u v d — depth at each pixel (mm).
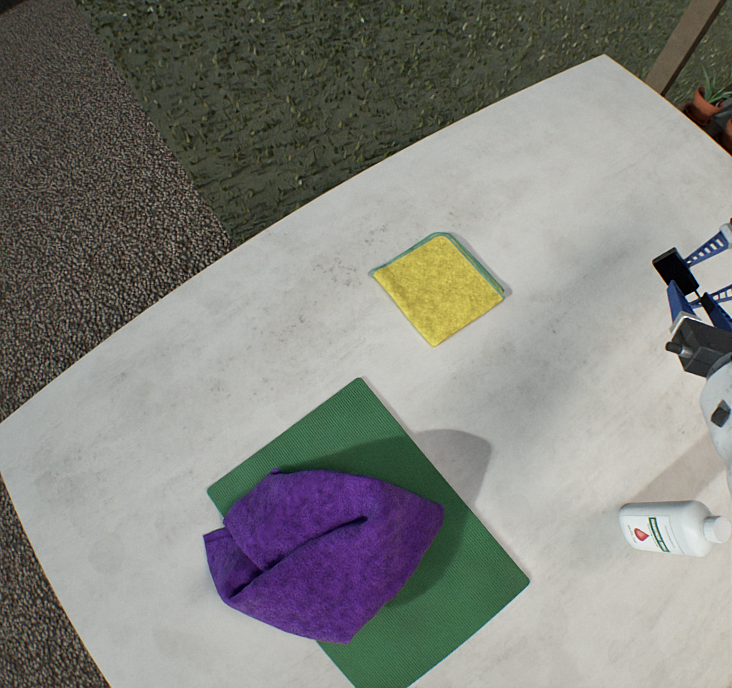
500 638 492
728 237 430
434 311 646
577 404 607
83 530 529
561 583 517
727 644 467
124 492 552
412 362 628
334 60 2097
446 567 525
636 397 611
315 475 525
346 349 633
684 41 1126
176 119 1932
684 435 589
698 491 557
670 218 741
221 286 668
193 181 1777
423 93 1999
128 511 543
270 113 1933
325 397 608
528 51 2193
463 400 609
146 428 586
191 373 617
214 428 589
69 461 564
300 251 691
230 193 1745
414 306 648
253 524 504
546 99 850
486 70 2095
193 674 467
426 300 652
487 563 526
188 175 1791
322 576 464
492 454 582
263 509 515
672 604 497
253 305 656
